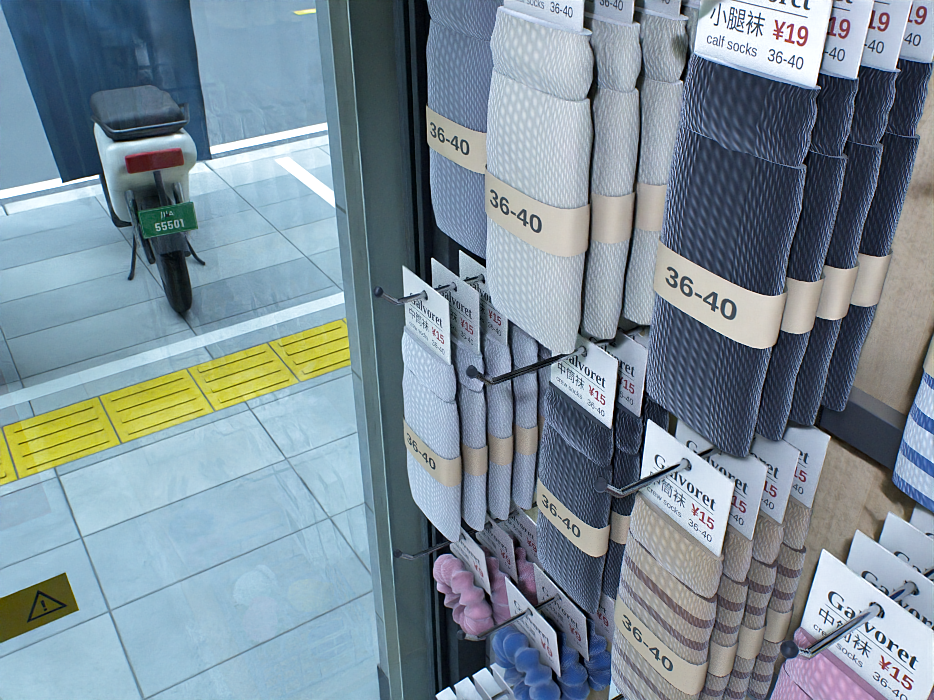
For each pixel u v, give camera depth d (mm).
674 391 503
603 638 833
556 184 502
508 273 569
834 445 633
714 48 417
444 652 1370
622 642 638
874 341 578
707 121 423
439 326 697
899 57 424
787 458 533
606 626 824
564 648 817
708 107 420
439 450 751
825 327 473
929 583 439
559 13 471
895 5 393
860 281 475
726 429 479
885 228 457
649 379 525
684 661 579
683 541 546
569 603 789
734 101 405
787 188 400
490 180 553
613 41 481
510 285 571
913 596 450
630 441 658
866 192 431
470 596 870
